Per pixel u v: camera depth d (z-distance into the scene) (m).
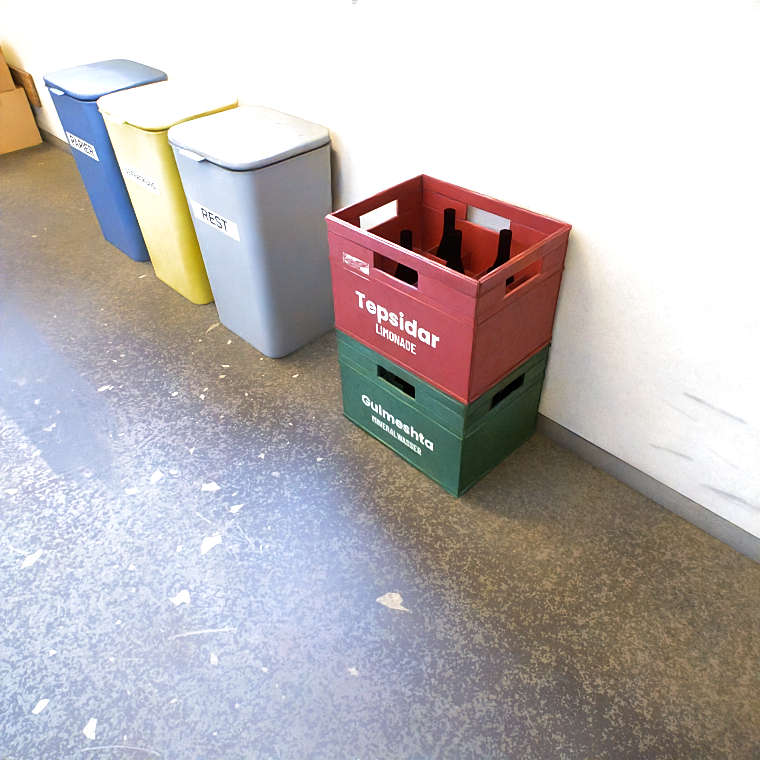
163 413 1.725
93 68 2.165
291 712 1.114
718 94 0.975
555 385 1.514
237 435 1.652
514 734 1.076
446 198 1.457
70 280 2.289
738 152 0.992
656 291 1.206
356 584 1.305
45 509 1.480
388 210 1.663
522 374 1.426
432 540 1.383
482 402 1.333
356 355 1.504
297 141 1.574
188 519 1.446
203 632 1.234
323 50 1.564
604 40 1.062
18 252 2.466
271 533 1.410
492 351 1.258
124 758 1.064
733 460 1.253
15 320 2.095
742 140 0.980
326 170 1.671
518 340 1.320
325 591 1.295
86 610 1.277
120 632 1.239
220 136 1.606
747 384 1.158
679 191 1.087
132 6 2.137
